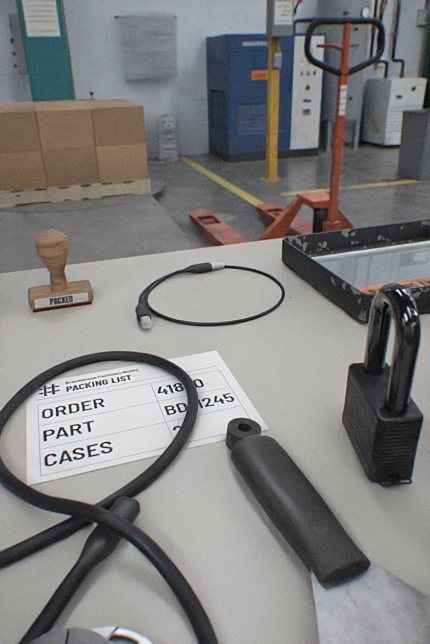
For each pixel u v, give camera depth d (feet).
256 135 19.641
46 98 17.316
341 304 1.629
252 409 1.184
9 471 0.993
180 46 19.892
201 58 20.303
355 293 1.541
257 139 19.717
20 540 0.875
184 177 17.552
